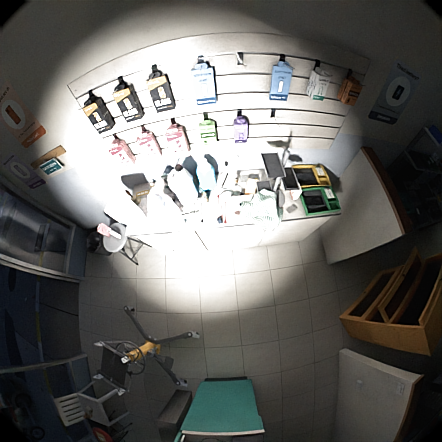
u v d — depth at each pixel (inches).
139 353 43.50
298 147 39.92
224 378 50.18
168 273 70.83
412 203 42.73
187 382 49.84
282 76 21.61
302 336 56.25
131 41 13.98
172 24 13.14
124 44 14.03
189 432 18.83
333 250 63.25
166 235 47.74
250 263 71.11
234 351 55.91
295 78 22.59
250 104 28.38
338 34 12.87
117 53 15.04
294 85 24.00
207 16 12.71
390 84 18.19
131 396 44.11
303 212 42.03
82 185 43.91
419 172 39.14
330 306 60.22
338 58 16.97
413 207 41.98
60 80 14.25
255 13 12.31
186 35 15.35
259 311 62.49
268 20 13.29
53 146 26.80
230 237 54.71
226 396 36.94
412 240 66.98
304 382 46.44
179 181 35.97
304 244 72.94
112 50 14.19
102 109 22.04
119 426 32.24
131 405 41.38
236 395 37.18
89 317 61.11
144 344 52.03
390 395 14.79
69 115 21.87
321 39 14.79
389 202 32.02
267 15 12.47
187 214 43.45
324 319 58.17
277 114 30.63
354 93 20.56
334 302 60.71
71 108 20.70
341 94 22.82
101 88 19.41
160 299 66.07
